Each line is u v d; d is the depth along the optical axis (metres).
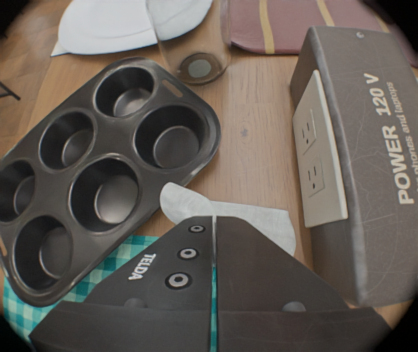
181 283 0.060
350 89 0.143
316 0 0.284
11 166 0.221
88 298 0.053
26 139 0.224
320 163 0.152
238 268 0.067
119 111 0.256
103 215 0.215
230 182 0.213
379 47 0.153
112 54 0.293
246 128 0.230
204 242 0.084
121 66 0.242
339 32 0.162
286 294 0.055
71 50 0.282
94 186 0.220
